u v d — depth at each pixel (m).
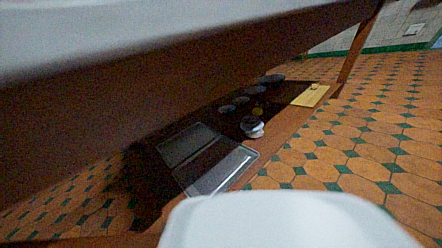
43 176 0.114
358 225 0.093
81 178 1.022
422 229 0.400
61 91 0.099
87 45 0.066
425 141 0.620
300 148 0.760
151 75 0.134
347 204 0.108
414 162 0.557
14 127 0.093
